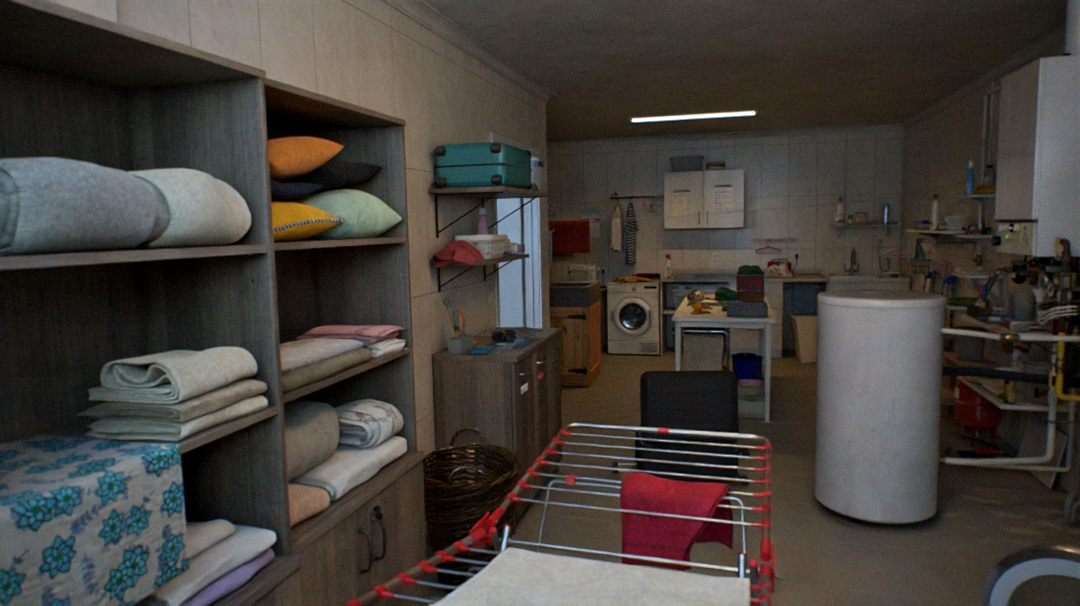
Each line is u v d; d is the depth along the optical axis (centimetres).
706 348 552.1
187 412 138.7
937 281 643.3
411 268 328.8
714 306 608.2
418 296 336.5
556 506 383.2
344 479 203.9
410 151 326.8
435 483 280.1
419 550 244.7
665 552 161.5
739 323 532.9
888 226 785.0
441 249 362.1
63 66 142.9
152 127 165.9
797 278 763.3
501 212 540.4
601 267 882.1
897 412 337.1
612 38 395.0
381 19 299.2
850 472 349.6
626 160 860.6
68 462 126.6
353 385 249.1
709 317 538.7
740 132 816.4
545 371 395.4
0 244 109.4
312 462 202.0
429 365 349.0
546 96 550.5
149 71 148.9
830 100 615.5
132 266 168.7
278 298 229.8
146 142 166.8
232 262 163.9
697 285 853.6
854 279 749.7
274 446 166.2
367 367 213.8
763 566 131.6
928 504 345.7
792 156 809.4
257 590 153.5
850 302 342.0
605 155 866.9
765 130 807.7
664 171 849.8
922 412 338.2
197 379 141.8
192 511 174.8
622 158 861.7
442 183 344.6
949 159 610.1
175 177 138.3
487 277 429.5
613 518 366.0
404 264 238.8
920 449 340.0
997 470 423.6
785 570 307.9
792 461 446.9
